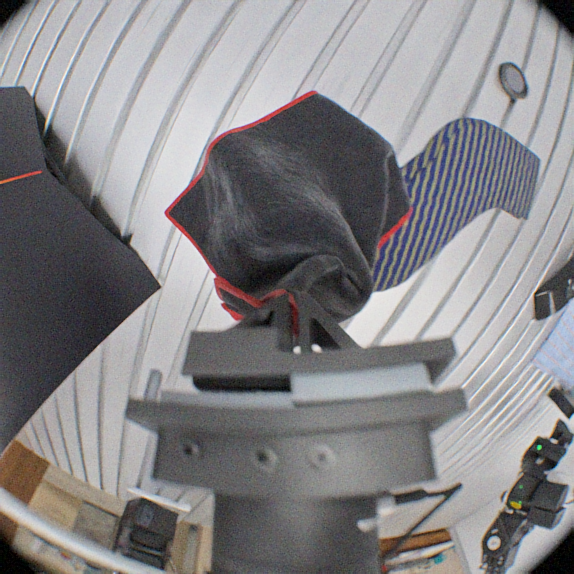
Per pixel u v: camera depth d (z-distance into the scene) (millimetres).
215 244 199
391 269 223
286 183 168
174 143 182
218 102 172
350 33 149
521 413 352
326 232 161
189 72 162
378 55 156
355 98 172
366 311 244
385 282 229
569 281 215
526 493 220
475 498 552
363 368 73
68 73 147
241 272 203
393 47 161
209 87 166
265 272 205
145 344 268
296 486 56
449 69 156
